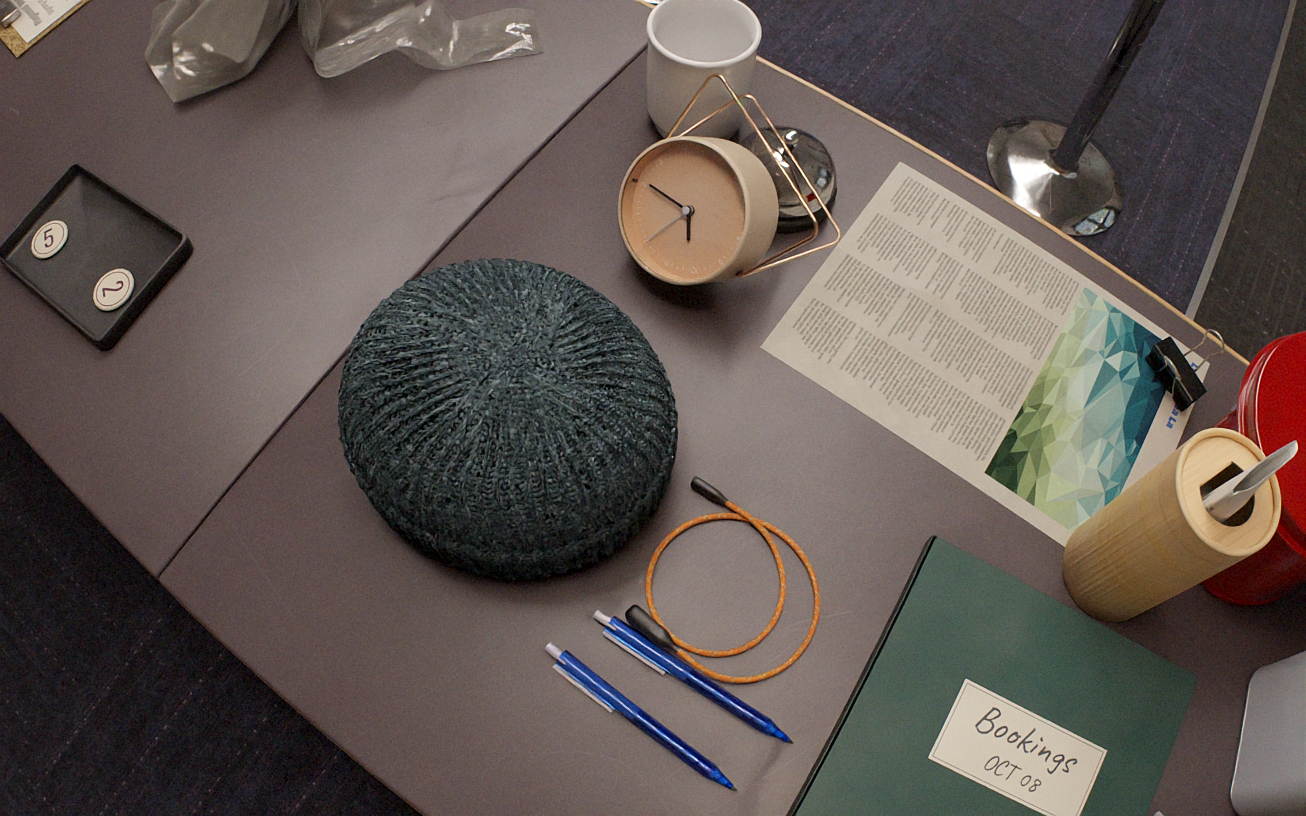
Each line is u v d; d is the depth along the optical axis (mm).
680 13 694
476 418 520
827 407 668
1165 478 492
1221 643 604
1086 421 668
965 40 2026
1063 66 2013
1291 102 2028
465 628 604
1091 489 648
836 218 729
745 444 656
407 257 708
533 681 592
